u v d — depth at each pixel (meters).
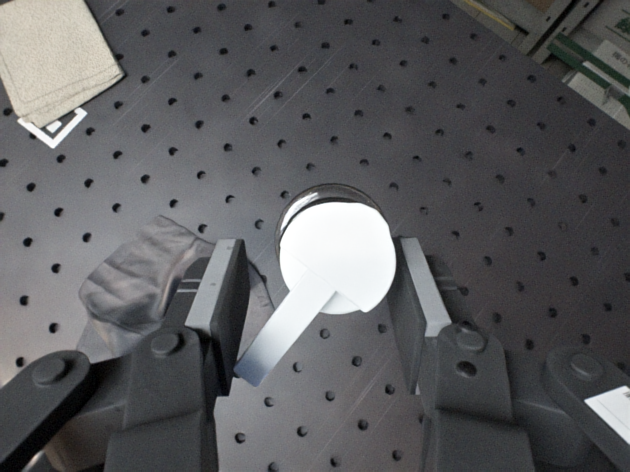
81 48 0.582
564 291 0.544
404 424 0.504
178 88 0.584
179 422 0.060
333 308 0.104
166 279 0.520
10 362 0.503
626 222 0.567
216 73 0.591
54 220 0.540
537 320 0.535
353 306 0.104
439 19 0.622
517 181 0.573
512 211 0.564
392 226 0.554
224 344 0.092
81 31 0.587
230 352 0.099
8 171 0.551
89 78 0.573
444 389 0.070
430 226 0.556
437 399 0.069
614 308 0.542
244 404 0.502
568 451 0.076
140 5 0.610
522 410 0.075
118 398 0.075
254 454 0.491
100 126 0.569
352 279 0.098
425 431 0.085
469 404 0.068
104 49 0.579
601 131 0.593
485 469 0.054
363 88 0.594
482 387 0.071
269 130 0.576
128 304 0.511
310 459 0.492
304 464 0.491
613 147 0.589
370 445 0.497
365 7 0.622
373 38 0.612
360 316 0.528
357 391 0.509
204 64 0.594
